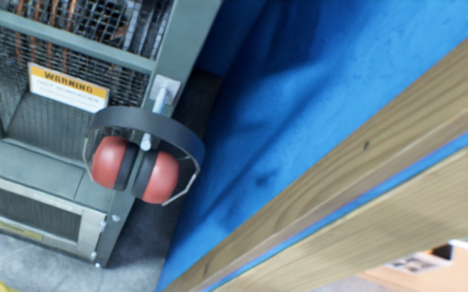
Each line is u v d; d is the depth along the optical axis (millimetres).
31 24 795
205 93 2021
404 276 1651
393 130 449
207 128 1912
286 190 682
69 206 1263
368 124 503
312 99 774
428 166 434
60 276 1790
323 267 712
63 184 1222
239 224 949
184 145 662
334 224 582
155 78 666
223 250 916
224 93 1779
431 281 1653
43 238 1646
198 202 1517
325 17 858
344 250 637
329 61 756
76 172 1233
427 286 1648
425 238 541
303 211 595
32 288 1772
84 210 1256
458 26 441
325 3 888
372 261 640
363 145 498
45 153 1223
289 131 836
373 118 496
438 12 484
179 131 660
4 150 1234
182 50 599
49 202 1285
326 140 658
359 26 682
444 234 521
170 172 758
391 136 449
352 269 685
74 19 963
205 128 1981
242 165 1098
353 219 554
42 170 1228
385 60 564
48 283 1781
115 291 1790
